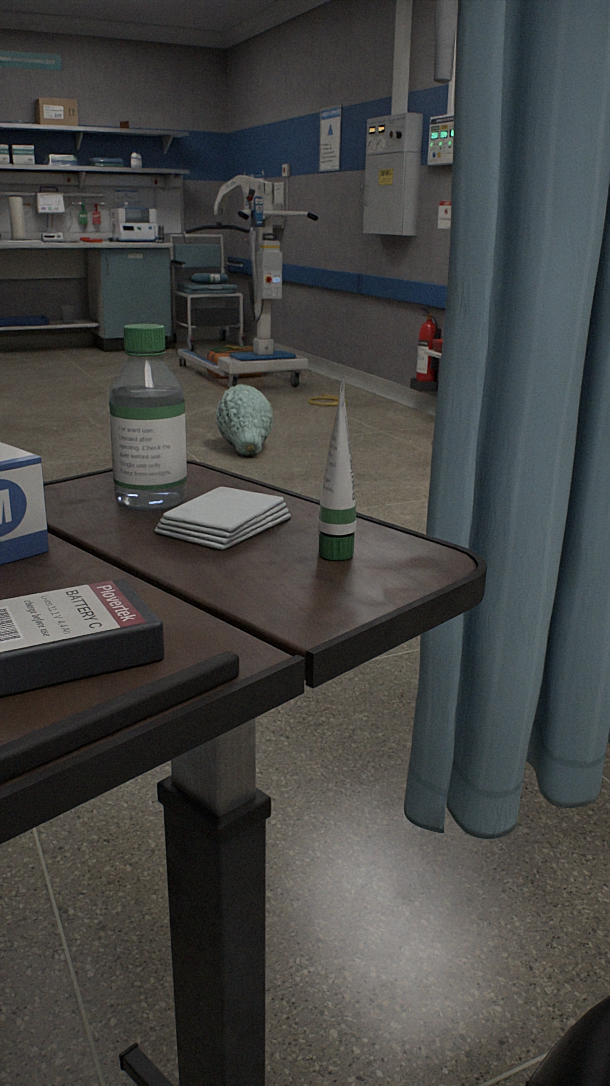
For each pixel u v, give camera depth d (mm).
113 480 776
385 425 4813
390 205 5080
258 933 777
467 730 1151
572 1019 1231
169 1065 1151
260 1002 810
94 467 3906
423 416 5056
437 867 1529
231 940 750
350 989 1277
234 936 751
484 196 887
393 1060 1166
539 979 1298
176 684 417
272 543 634
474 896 1463
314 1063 1160
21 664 423
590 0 817
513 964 1326
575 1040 718
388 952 1345
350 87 5525
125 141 7189
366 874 1509
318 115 5970
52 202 6974
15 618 453
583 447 1081
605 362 1024
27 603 471
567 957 1339
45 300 7343
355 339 5927
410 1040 1196
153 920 1398
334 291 6111
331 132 5827
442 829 1168
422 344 4967
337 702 2051
